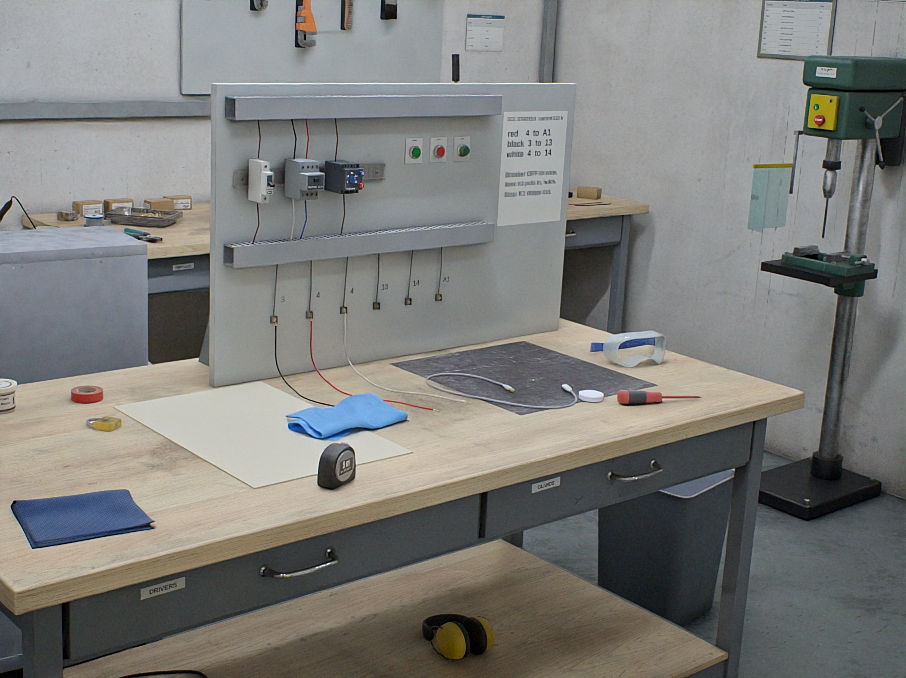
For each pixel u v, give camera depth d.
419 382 2.836
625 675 2.929
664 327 5.593
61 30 4.418
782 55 4.975
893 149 4.570
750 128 5.134
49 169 4.497
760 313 5.202
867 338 4.847
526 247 3.216
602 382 2.907
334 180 2.748
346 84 2.768
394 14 5.210
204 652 2.931
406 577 3.363
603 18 5.649
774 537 4.389
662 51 5.423
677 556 3.595
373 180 2.860
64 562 1.871
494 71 5.697
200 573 2.036
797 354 5.091
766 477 4.793
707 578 3.759
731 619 3.043
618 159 5.680
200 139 4.846
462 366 2.974
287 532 2.058
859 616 3.841
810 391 5.066
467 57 5.582
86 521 2.004
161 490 2.156
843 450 4.984
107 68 4.552
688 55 5.323
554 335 3.300
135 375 2.777
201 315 5.013
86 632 1.927
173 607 2.017
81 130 4.540
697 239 5.400
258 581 2.113
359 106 2.751
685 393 2.861
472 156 3.039
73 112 4.476
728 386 2.932
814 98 4.356
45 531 1.959
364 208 2.870
